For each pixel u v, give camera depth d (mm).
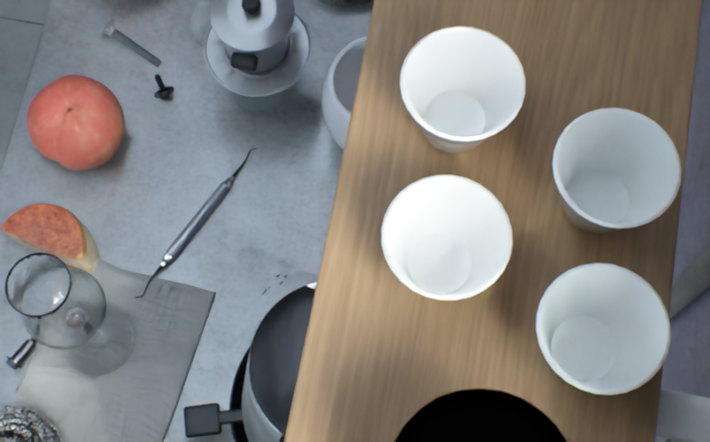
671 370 731
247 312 1020
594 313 580
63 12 1110
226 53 1000
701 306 687
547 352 531
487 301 593
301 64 998
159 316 1016
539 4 644
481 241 578
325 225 1045
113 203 1051
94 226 1044
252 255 1036
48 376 1000
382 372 581
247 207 1050
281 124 1075
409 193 556
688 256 741
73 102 1002
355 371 581
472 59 598
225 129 1073
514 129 621
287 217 1047
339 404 576
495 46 582
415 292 594
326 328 588
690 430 591
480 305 592
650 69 632
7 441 953
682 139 620
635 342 560
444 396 485
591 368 577
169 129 1073
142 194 1054
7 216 1047
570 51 636
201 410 953
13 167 1062
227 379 1002
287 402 775
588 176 608
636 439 571
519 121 623
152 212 1049
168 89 1069
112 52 1097
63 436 985
